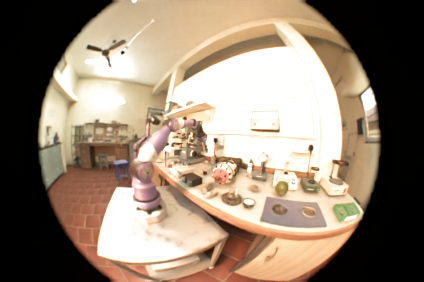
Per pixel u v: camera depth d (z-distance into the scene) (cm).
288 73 45.6
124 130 229.1
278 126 52.7
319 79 24.0
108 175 126.3
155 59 143.9
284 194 28.4
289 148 52.5
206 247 15.5
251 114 72.7
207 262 23.7
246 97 74.8
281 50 41.8
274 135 59.4
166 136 33.8
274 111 59.3
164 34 76.3
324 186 19.4
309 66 26.6
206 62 178.2
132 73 168.6
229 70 84.5
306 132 42.9
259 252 15.6
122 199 26.3
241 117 78.9
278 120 52.5
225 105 89.6
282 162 55.7
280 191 29.4
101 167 139.1
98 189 68.4
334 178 15.8
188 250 13.3
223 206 28.8
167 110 137.2
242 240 54.3
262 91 64.5
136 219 19.4
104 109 157.1
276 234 12.4
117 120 204.0
